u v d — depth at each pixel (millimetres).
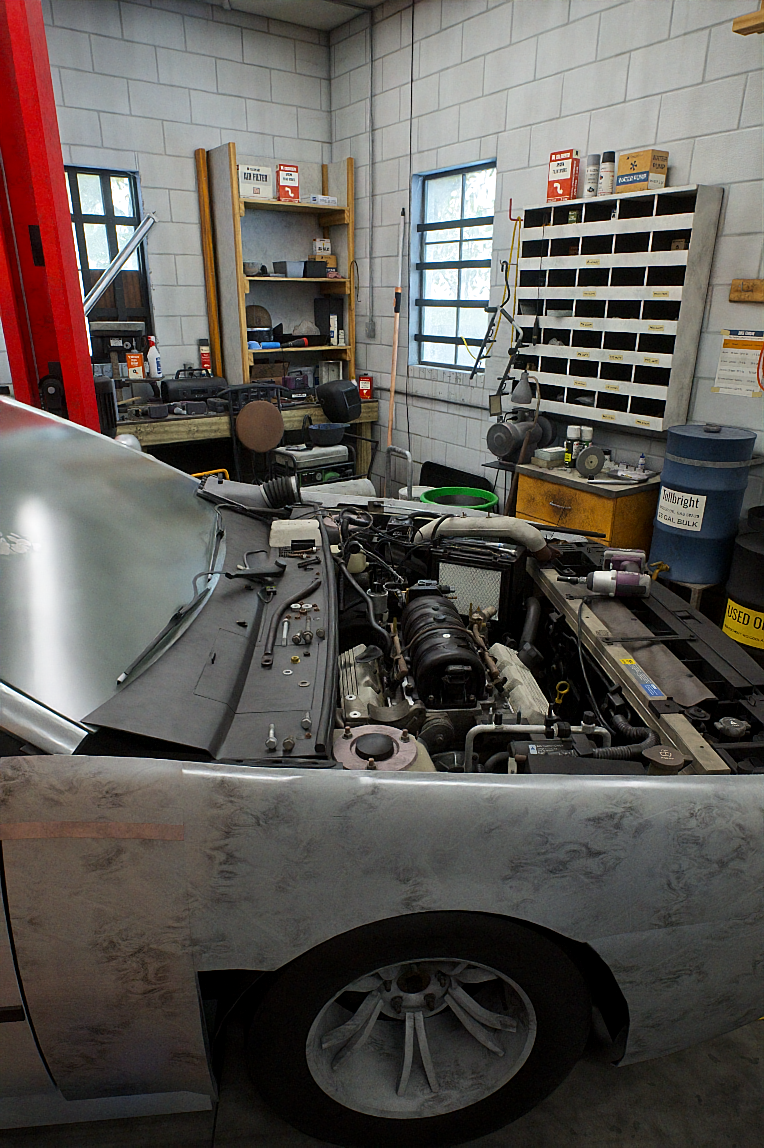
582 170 3649
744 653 1890
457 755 1784
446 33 4212
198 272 5109
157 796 1080
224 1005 1224
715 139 3080
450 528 2469
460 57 4161
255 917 1123
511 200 3759
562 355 3747
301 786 1110
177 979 1146
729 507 3101
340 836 1119
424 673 1768
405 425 5335
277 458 4719
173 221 4911
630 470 3552
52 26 4208
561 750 1514
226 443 5621
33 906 1083
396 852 1131
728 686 1733
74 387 3041
